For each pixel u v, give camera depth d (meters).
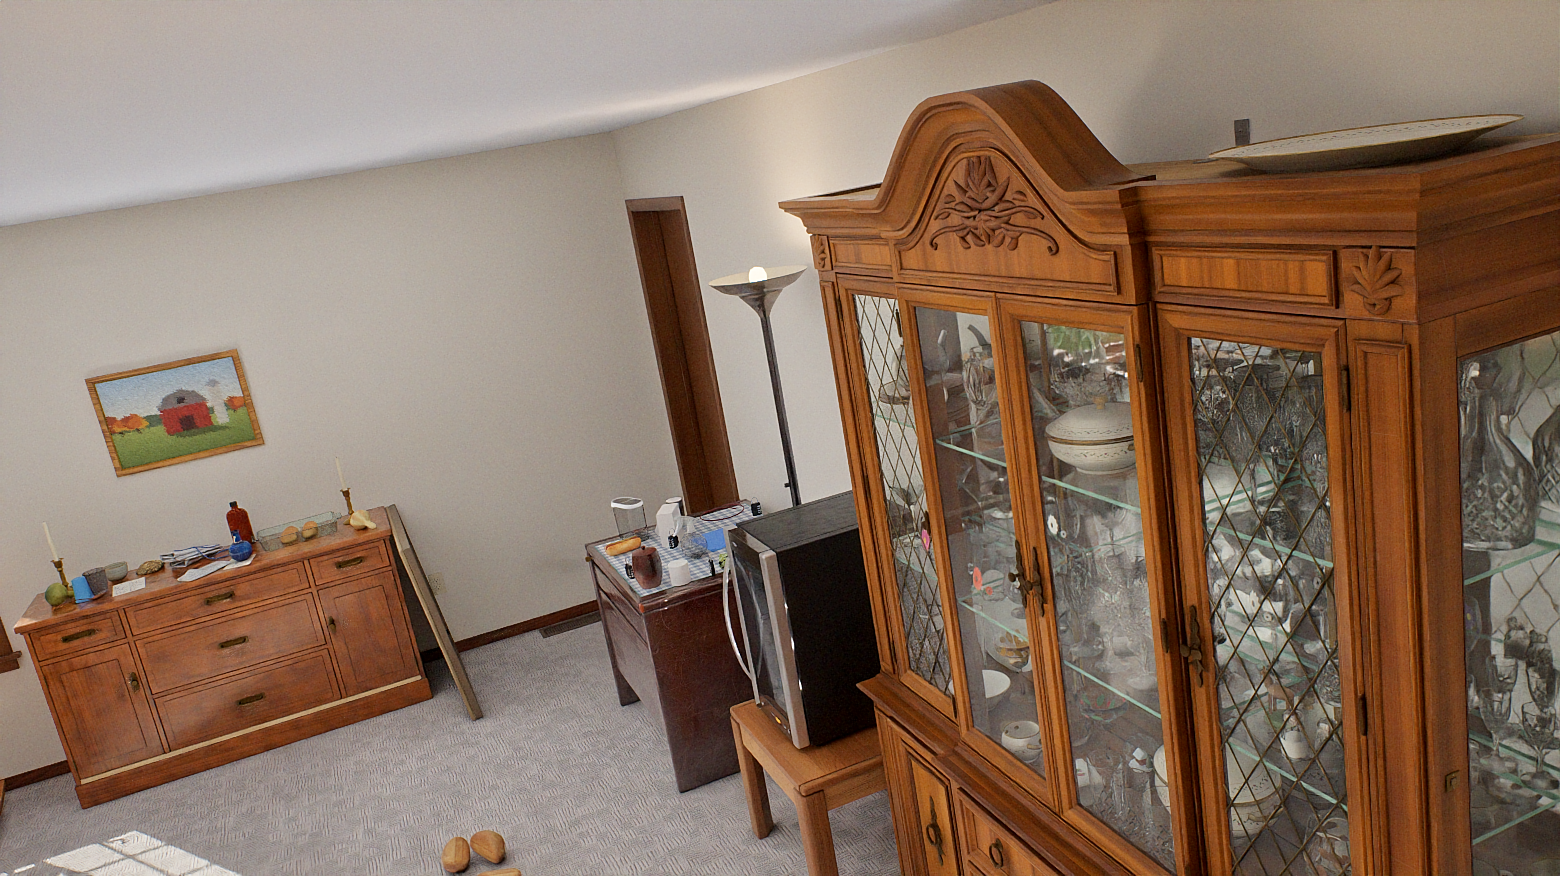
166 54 1.165
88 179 2.865
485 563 6.028
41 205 3.758
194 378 5.352
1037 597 2.316
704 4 1.483
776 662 3.533
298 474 5.611
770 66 2.948
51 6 0.861
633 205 5.810
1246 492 1.758
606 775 4.572
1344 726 1.688
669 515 4.699
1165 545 1.926
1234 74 2.058
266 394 5.498
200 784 5.092
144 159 2.513
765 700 3.740
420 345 5.725
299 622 5.260
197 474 5.443
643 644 4.341
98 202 4.222
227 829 4.669
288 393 5.534
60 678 4.937
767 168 4.129
